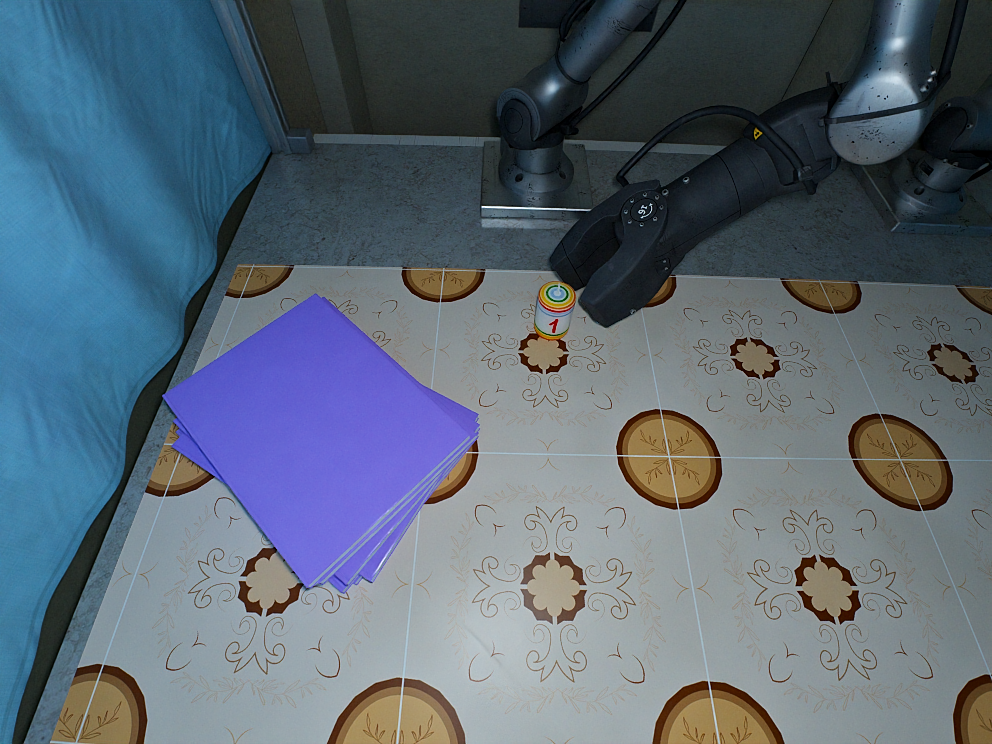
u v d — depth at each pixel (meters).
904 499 0.433
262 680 0.349
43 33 0.341
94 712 0.334
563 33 0.501
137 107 0.450
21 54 0.331
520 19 1.019
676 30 1.035
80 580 0.541
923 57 0.321
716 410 0.480
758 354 0.518
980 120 0.537
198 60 0.529
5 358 0.331
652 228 0.423
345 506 0.366
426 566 0.395
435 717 0.340
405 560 0.398
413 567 0.395
